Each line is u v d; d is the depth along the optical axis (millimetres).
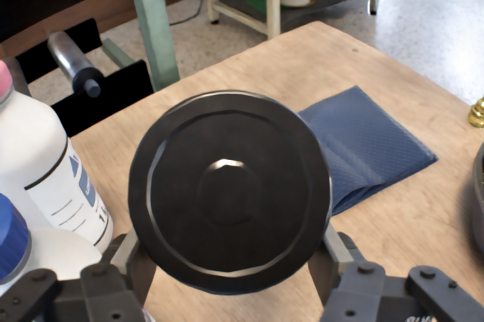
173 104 557
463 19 2642
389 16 2619
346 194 390
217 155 118
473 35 2450
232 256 117
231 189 117
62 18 2422
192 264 117
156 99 569
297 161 117
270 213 117
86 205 344
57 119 297
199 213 117
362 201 417
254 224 117
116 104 691
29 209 295
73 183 319
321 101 524
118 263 108
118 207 434
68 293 96
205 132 118
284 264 116
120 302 79
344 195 389
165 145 118
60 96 2170
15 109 256
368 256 370
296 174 117
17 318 74
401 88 553
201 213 117
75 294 96
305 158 117
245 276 116
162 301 352
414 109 518
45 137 275
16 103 258
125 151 496
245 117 118
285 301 345
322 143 459
